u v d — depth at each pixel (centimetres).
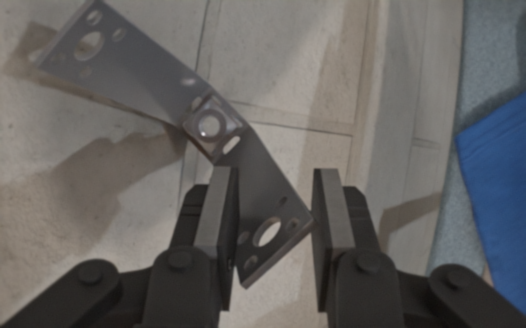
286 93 27.9
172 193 20.9
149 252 20.1
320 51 30.7
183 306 7.2
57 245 15.6
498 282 24.2
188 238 9.7
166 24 18.6
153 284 7.6
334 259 9.0
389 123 45.9
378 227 48.8
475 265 25.7
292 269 32.7
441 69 64.6
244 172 15.6
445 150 76.3
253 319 29.2
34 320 6.5
